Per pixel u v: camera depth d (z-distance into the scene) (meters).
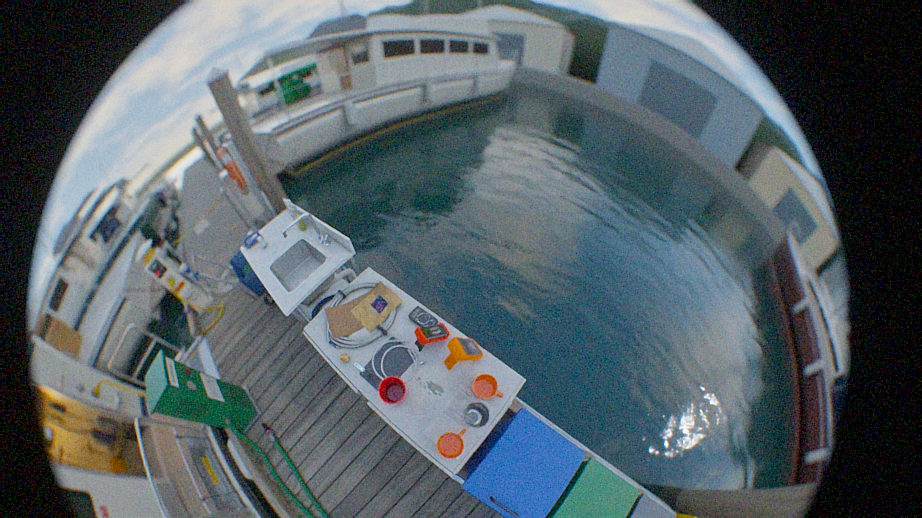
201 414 1.067
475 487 0.852
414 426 0.871
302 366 1.821
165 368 0.814
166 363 0.863
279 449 1.468
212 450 1.432
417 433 0.859
